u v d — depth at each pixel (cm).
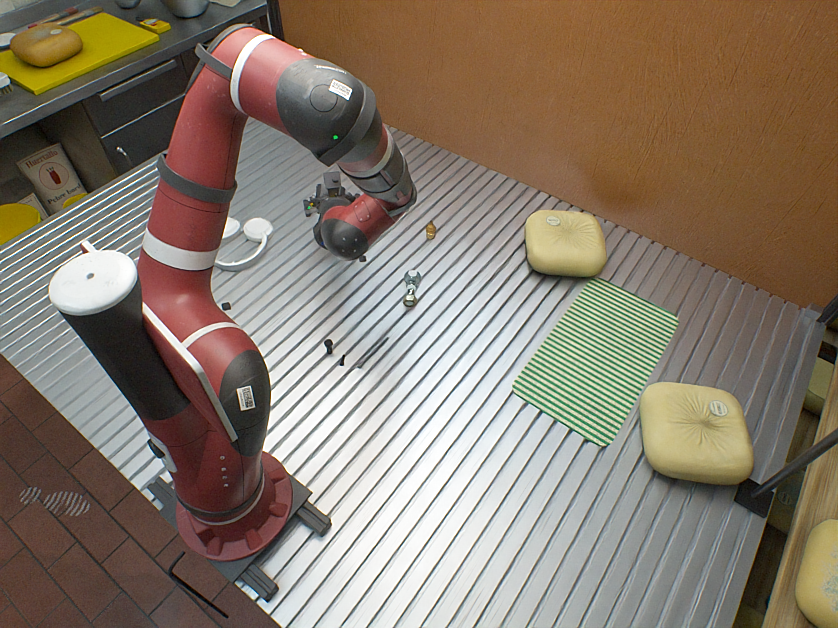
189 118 69.8
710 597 93.0
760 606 123.3
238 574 91.4
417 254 145.8
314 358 124.1
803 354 126.9
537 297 136.6
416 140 179.7
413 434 112.4
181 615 157.9
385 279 140.4
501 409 117.7
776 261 132.5
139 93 200.2
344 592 94.3
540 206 160.9
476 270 142.3
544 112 146.3
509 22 136.2
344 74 64.9
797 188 119.2
